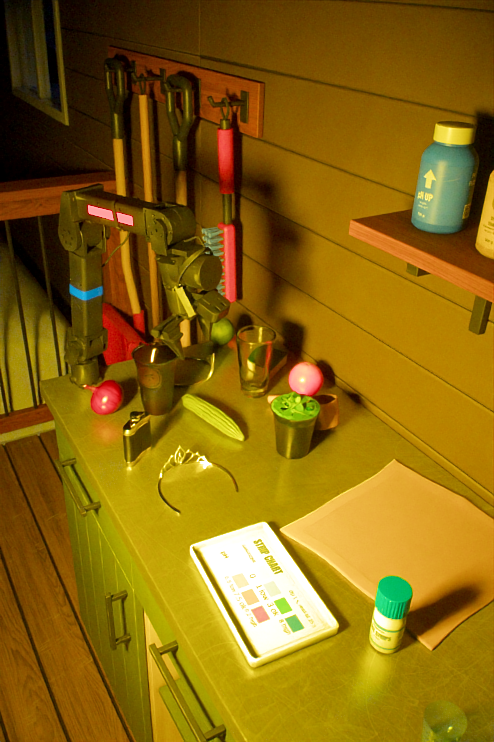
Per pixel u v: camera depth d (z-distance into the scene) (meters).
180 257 1.137
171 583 1.020
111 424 1.378
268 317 1.748
